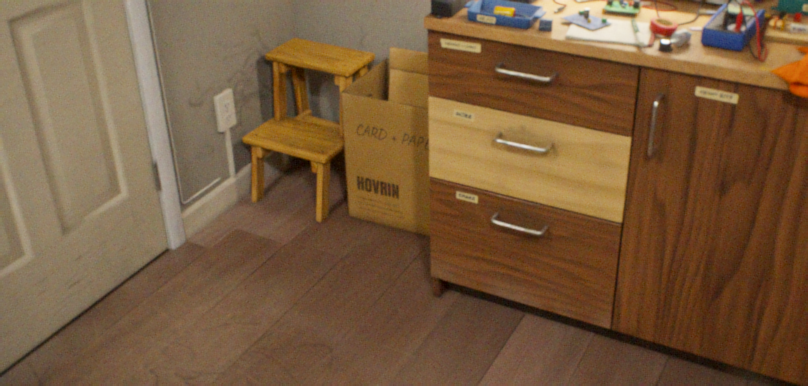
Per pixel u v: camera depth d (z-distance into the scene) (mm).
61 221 2322
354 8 2901
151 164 2557
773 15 2000
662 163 1965
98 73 2319
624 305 2181
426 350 2298
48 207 2259
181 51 2562
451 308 2443
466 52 2070
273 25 2921
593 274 2183
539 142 2087
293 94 3111
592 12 2069
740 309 2037
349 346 2316
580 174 2074
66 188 2303
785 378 2063
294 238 2750
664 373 2210
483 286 2364
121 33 2347
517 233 2235
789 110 1784
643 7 2089
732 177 1904
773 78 1755
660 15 2045
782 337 2019
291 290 2525
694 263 2039
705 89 1845
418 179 2661
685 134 1910
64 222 2330
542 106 2041
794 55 1833
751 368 2094
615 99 1949
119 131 2418
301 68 2979
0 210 2137
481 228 2281
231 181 2890
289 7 2978
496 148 2150
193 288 2540
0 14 2014
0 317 2201
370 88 2796
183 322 2411
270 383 2204
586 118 2002
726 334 2084
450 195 2280
